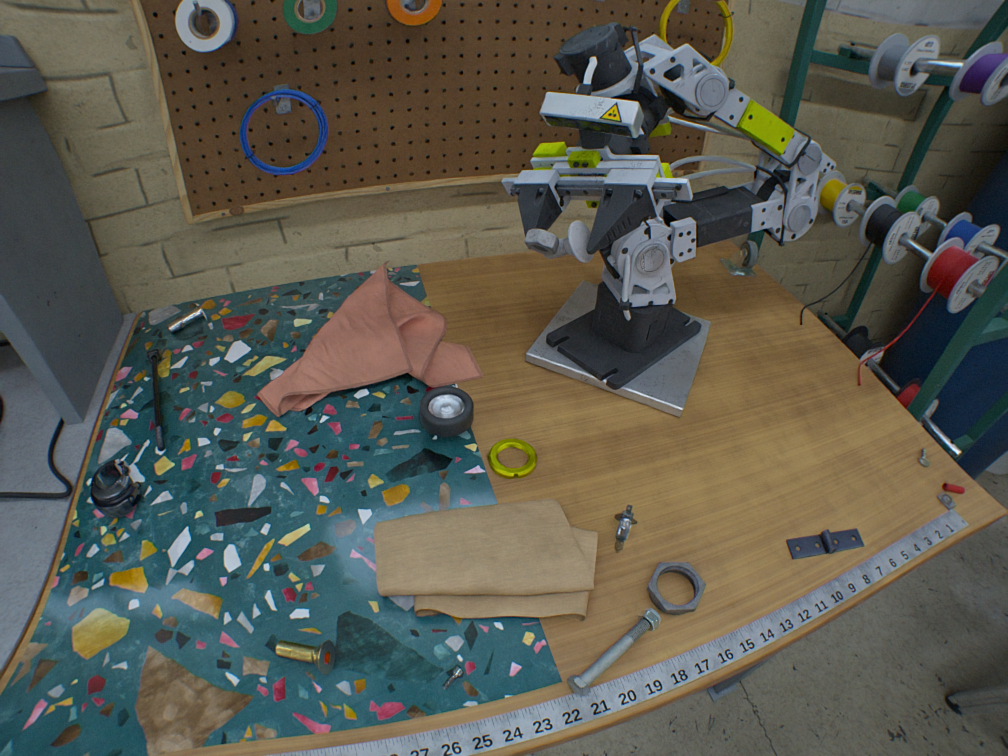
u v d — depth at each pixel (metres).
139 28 0.495
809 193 0.590
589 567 0.468
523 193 0.497
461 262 0.898
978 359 1.066
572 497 0.543
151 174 0.644
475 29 0.634
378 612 0.437
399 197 0.804
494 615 0.434
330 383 0.635
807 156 0.527
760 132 0.516
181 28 0.462
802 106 0.868
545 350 0.699
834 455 0.589
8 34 0.486
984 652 1.158
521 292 0.832
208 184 0.665
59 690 0.341
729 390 0.676
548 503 0.519
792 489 0.550
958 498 0.528
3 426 0.561
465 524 0.486
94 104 0.551
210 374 0.662
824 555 0.481
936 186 1.126
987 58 0.573
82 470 0.522
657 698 0.381
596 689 0.389
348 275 0.857
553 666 0.406
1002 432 1.116
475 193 0.837
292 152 0.678
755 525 0.515
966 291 0.661
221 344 0.712
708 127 0.628
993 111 1.005
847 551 0.482
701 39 0.712
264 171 0.683
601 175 0.471
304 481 0.542
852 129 0.933
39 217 0.512
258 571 0.456
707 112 0.495
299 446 0.578
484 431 0.609
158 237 0.711
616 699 0.381
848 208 0.880
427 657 0.408
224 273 0.792
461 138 0.767
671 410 0.634
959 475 0.557
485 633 0.428
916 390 0.989
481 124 0.734
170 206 0.687
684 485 0.556
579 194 0.486
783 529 0.509
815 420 0.636
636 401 0.655
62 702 0.335
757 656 0.404
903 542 0.483
